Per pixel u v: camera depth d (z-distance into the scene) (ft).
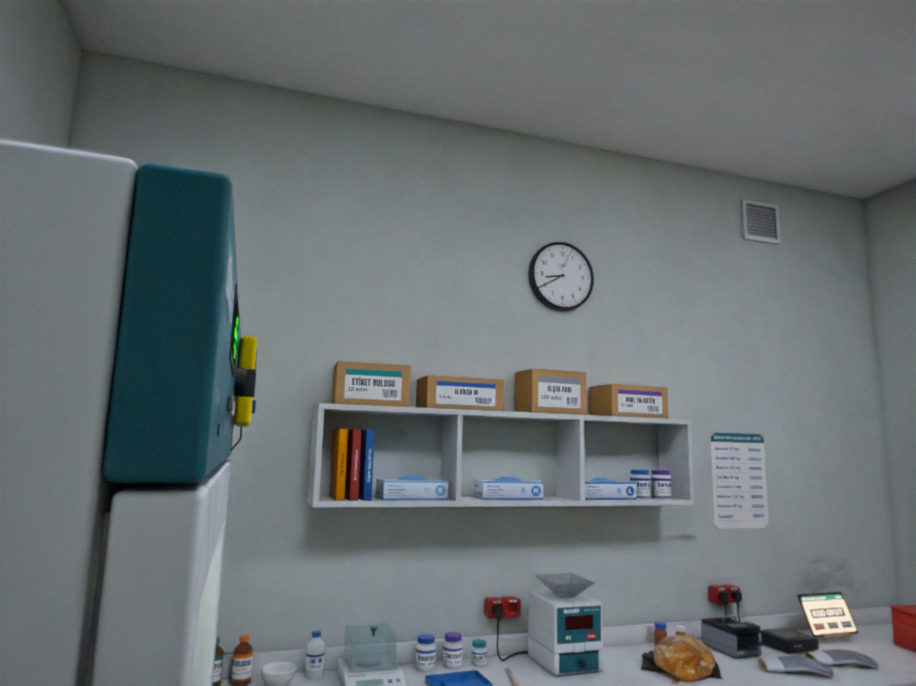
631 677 7.089
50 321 1.048
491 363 8.367
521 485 7.639
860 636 8.935
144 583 1.040
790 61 7.238
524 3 6.404
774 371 9.855
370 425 7.737
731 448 9.374
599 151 9.434
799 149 9.316
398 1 6.421
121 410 1.062
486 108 8.406
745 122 8.595
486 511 8.039
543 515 8.276
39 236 1.062
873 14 6.435
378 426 7.766
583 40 6.959
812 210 10.633
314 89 8.058
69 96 7.010
